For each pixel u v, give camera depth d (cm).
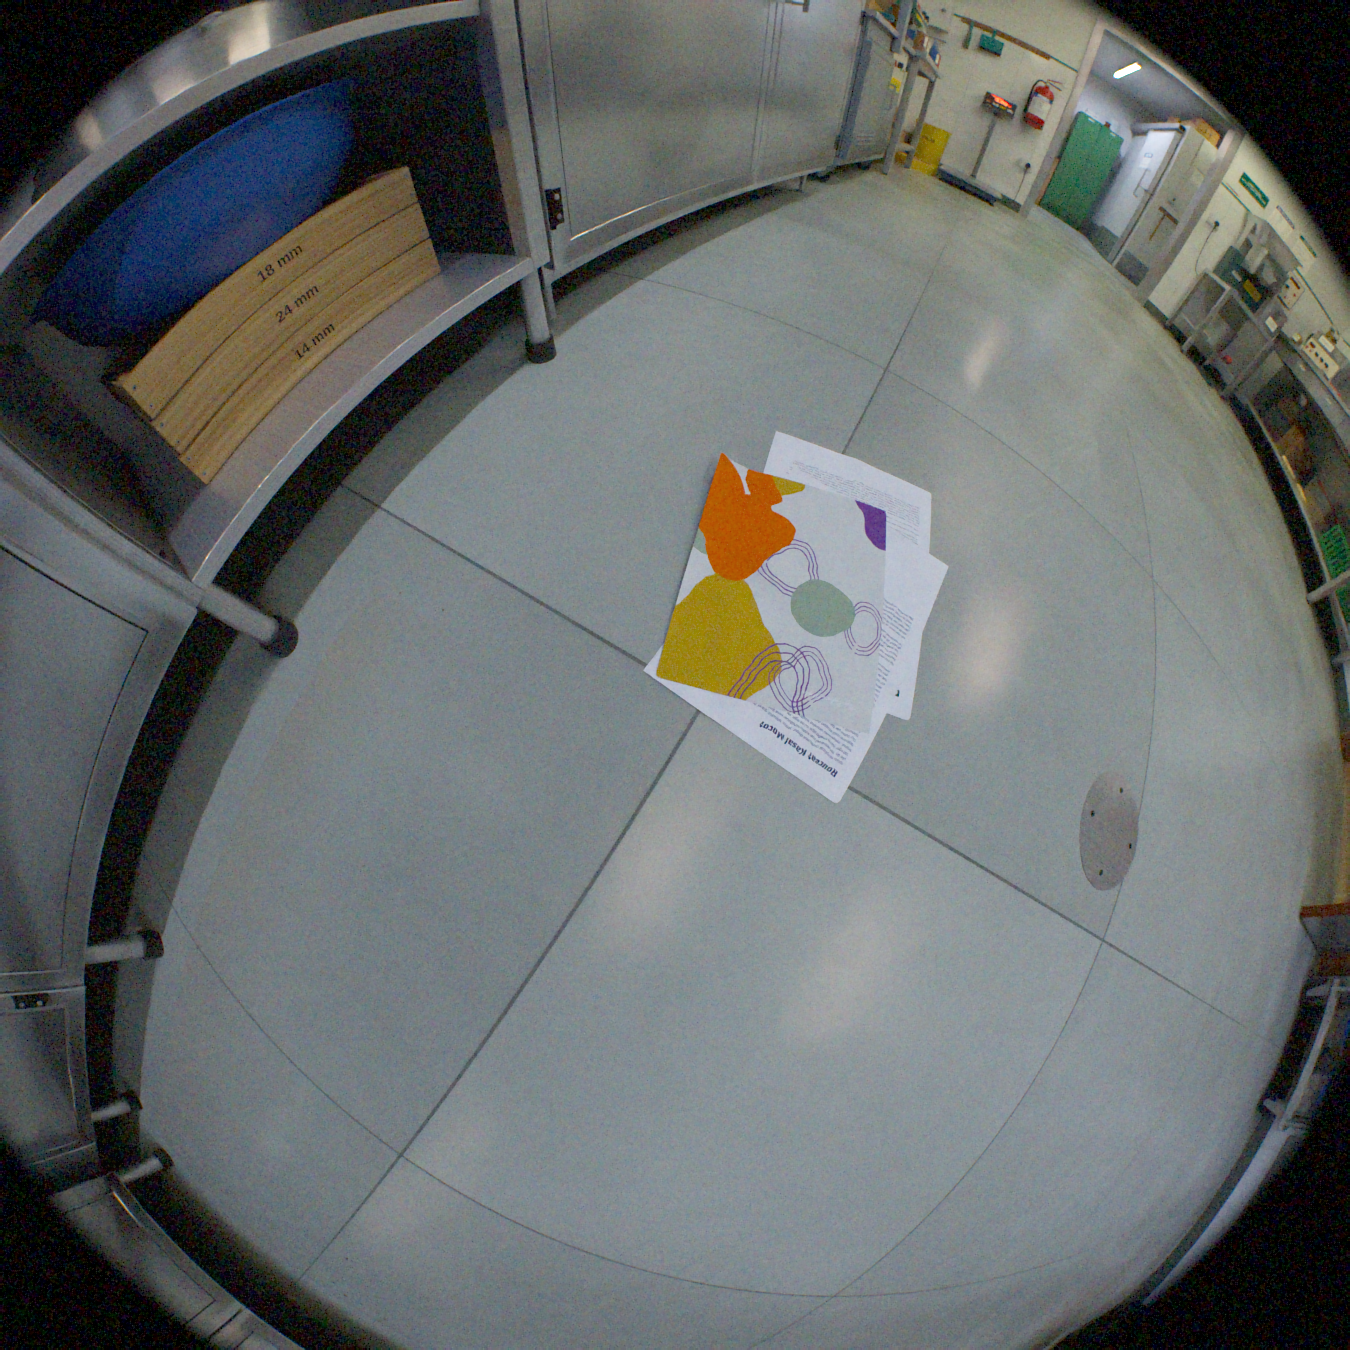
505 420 49.6
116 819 33.7
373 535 45.0
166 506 27.9
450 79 16.1
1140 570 45.4
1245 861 29.2
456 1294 15.9
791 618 41.6
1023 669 40.4
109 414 27.6
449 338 56.4
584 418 49.4
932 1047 29.3
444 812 36.6
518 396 51.0
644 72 22.3
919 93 96.1
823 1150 26.3
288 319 25.6
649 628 41.5
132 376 14.3
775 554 43.5
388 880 34.7
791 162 59.6
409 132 23.2
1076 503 48.3
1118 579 44.6
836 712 39.0
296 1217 17.2
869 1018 30.9
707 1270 20.3
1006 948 31.9
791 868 35.4
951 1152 24.2
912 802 36.7
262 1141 22.0
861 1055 29.7
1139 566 45.6
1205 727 37.5
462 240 40.6
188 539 26.2
